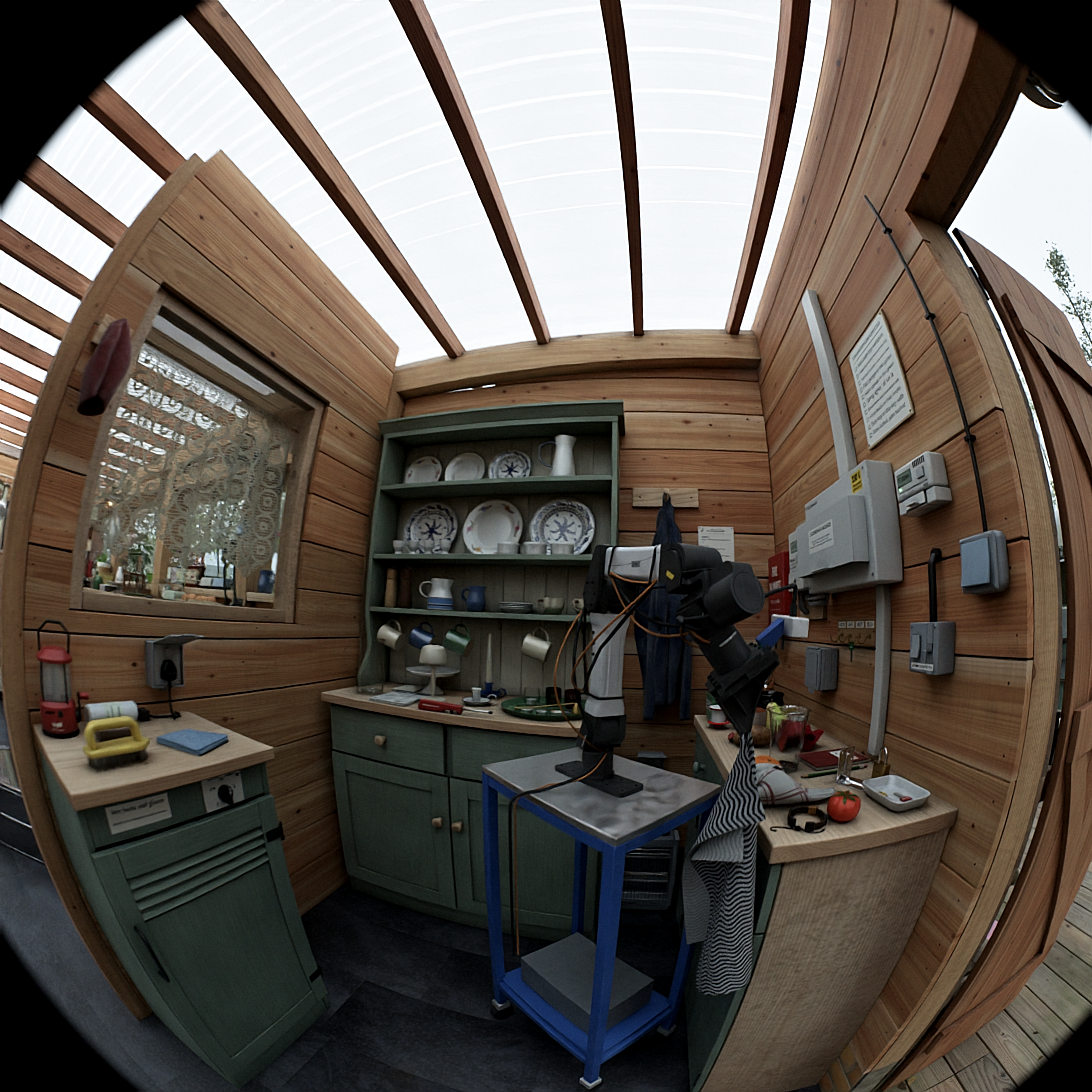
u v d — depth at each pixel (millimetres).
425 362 1907
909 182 377
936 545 590
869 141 414
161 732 578
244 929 476
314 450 1370
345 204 853
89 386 376
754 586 484
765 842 500
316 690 1363
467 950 1056
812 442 1185
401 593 1659
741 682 517
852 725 876
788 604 1394
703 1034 501
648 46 445
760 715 1012
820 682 1002
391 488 1684
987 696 419
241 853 554
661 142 808
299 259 1026
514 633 1709
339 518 1520
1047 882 255
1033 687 332
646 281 1472
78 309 303
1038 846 273
